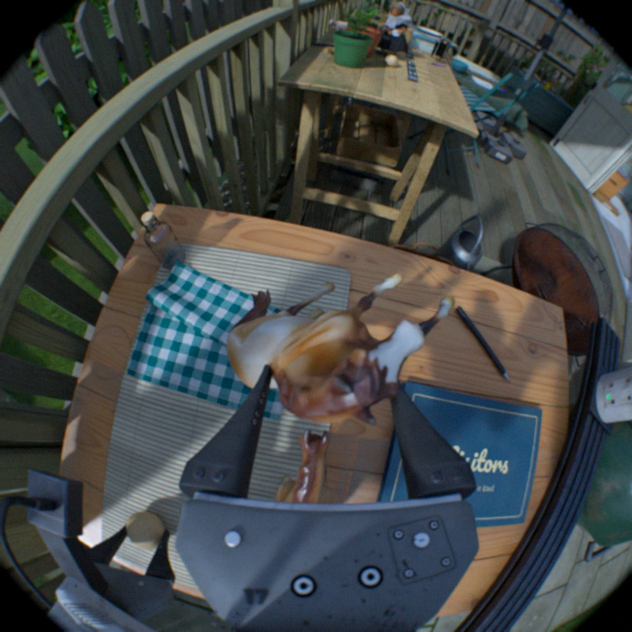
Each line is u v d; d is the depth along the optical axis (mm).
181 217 400
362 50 597
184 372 319
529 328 397
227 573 62
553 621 600
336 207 1379
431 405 326
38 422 236
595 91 1220
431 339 371
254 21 429
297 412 94
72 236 264
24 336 210
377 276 395
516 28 1574
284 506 92
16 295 177
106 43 303
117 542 191
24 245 175
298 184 1051
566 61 1599
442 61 863
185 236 388
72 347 305
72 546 97
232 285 365
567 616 593
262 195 1177
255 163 1407
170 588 151
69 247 264
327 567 66
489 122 1828
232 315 345
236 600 54
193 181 1035
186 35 535
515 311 404
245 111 661
